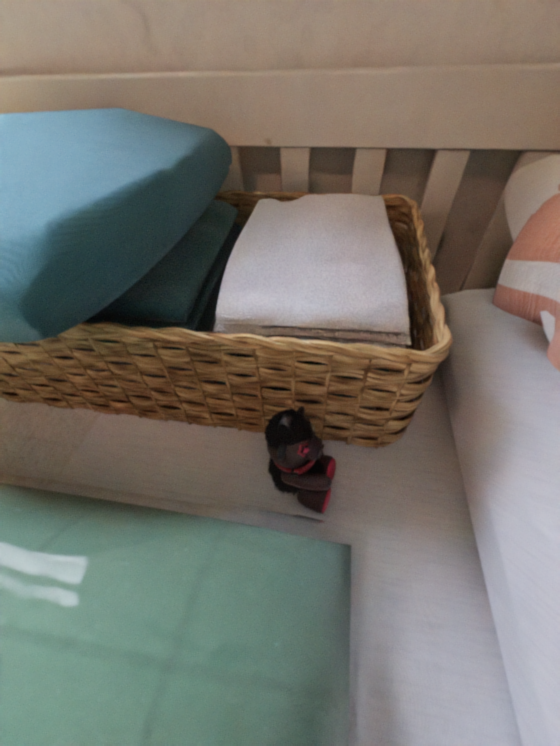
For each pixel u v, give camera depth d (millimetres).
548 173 287
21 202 229
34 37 447
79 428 392
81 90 436
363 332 274
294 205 395
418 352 246
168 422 390
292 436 260
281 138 433
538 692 185
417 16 367
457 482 331
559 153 394
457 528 303
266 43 407
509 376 285
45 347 319
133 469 353
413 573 282
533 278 238
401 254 456
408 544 297
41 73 477
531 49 369
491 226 469
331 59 407
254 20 394
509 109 370
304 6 378
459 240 539
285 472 295
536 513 215
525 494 226
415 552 292
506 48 372
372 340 277
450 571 282
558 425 240
